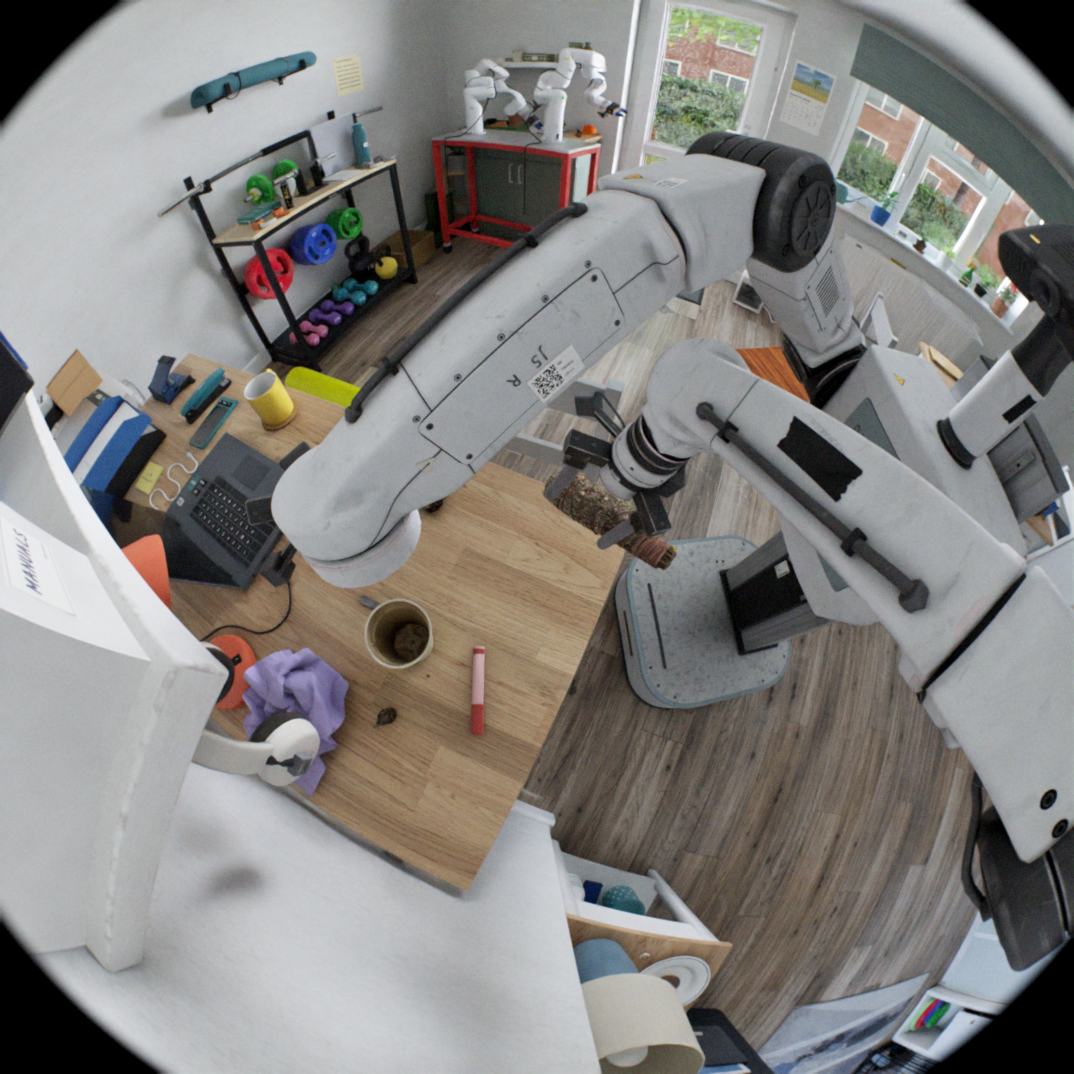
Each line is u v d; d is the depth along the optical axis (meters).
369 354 1.866
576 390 0.672
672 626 1.063
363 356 1.859
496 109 1.793
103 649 0.087
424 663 0.552
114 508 0.440
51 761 0.054
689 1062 0.152
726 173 0.167
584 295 0.192
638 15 0.972
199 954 0.092
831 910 0.786
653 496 0.405
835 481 0.156
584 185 2.031
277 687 0.455
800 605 0.770
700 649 1.035
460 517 0.657
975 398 0.241
